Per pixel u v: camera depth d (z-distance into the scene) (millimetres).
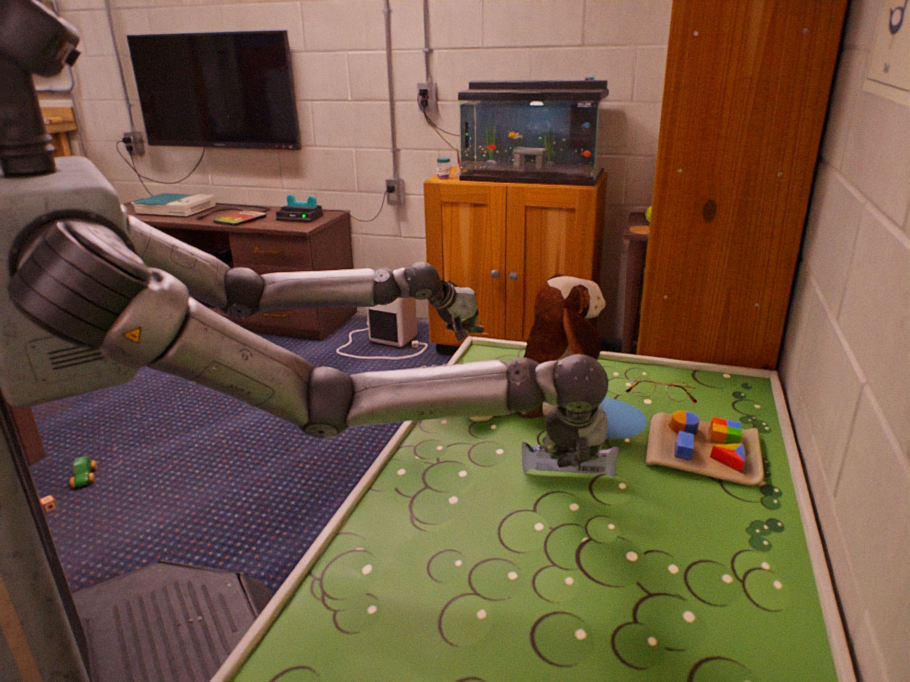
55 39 742
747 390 1399
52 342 796
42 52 739
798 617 852
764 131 1302
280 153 3110
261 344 840
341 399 906
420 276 1322
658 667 788
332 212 3058
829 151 1245
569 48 2546
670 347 1535
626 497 1082
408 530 1020
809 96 1255
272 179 3177
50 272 655
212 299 1250
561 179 2412
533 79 2630
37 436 2152
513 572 934
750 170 1337
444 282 1406
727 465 1133
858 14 1142
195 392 2574
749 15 1235
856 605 818
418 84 2727
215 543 1787
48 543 1022
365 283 1311
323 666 800
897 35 906
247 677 788
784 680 769
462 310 1416
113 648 1169
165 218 3021
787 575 918
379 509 1067
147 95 3097
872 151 969
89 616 1237
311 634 844
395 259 3140
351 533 1016
